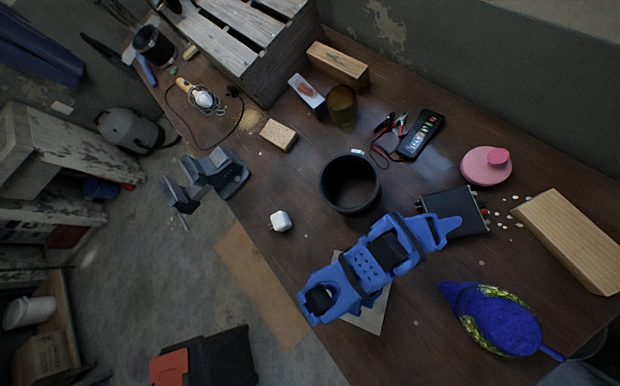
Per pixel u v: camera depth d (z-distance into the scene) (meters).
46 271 2.256
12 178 1.562
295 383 1.284
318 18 0.642
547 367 0.378
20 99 1.680
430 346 0.437
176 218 1.932
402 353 0.449
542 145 0.463
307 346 1.314
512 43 0.370
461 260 0.457
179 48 1.024
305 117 0.684
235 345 1.311
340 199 0.577
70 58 1.694
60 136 1.740
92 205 2.208
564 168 0.441
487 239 0.452
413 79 0.598
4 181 1.486
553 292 0.399
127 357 1.719
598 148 0.393
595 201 0.413
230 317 1.524
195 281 1.696
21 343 1.864
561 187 0.435
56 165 1.679
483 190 0.477
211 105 0.844
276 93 0.716
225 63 0.631
